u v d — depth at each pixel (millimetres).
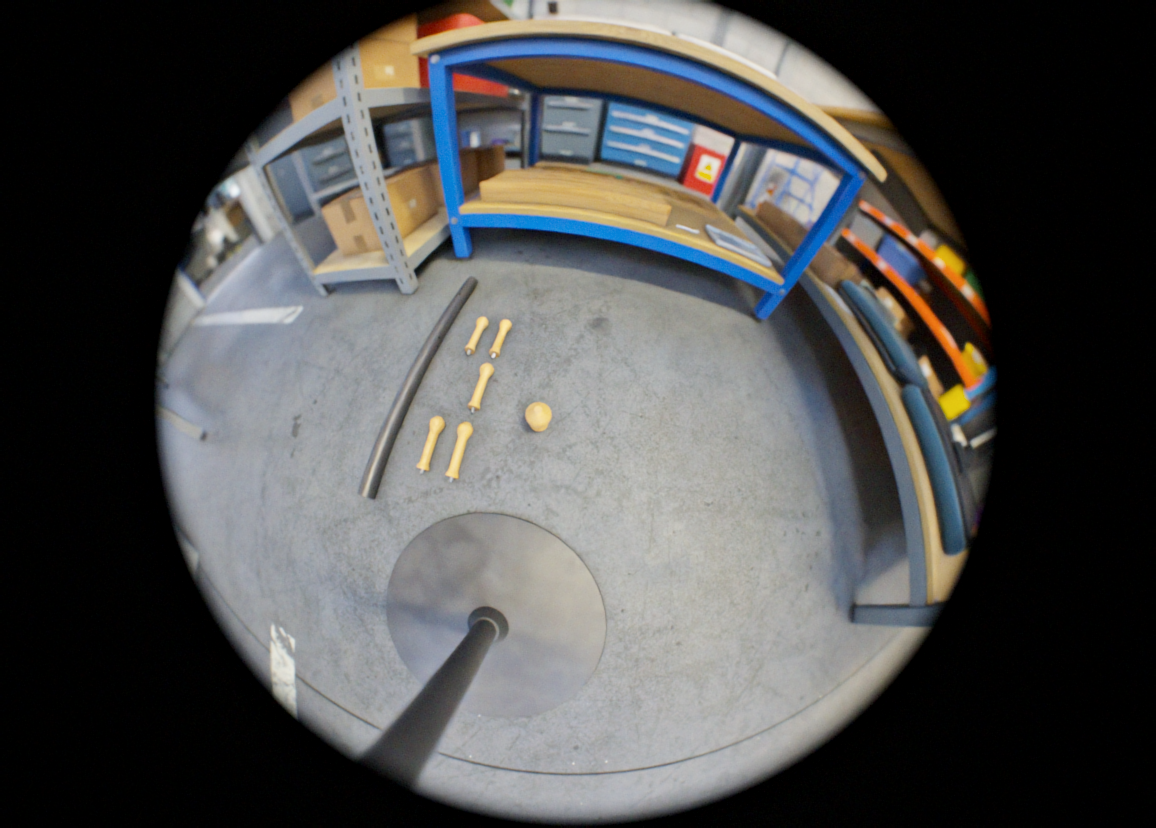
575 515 349
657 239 532
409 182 458
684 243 525
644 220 537
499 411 419
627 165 1917
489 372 433
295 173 728
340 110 125
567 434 413
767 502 382
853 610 235
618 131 1561
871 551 314
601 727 173
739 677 210
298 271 628
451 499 335
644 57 169
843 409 554
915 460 218
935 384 776
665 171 1856
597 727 173
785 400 522
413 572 263
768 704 164
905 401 291
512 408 424
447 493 338
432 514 318
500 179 500
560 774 112
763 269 526
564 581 291
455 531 306
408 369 438
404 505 316
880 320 372
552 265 667
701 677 218
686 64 163
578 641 247
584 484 374
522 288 596
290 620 152
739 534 349
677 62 164
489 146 811
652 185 797
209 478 190
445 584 263
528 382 455
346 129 163
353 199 353
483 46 148
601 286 636
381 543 279
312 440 329
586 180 548
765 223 810
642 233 526
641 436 426
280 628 132
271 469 275
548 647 238
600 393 461
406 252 471
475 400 403
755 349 603
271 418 324
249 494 230
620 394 465
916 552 150
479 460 372
